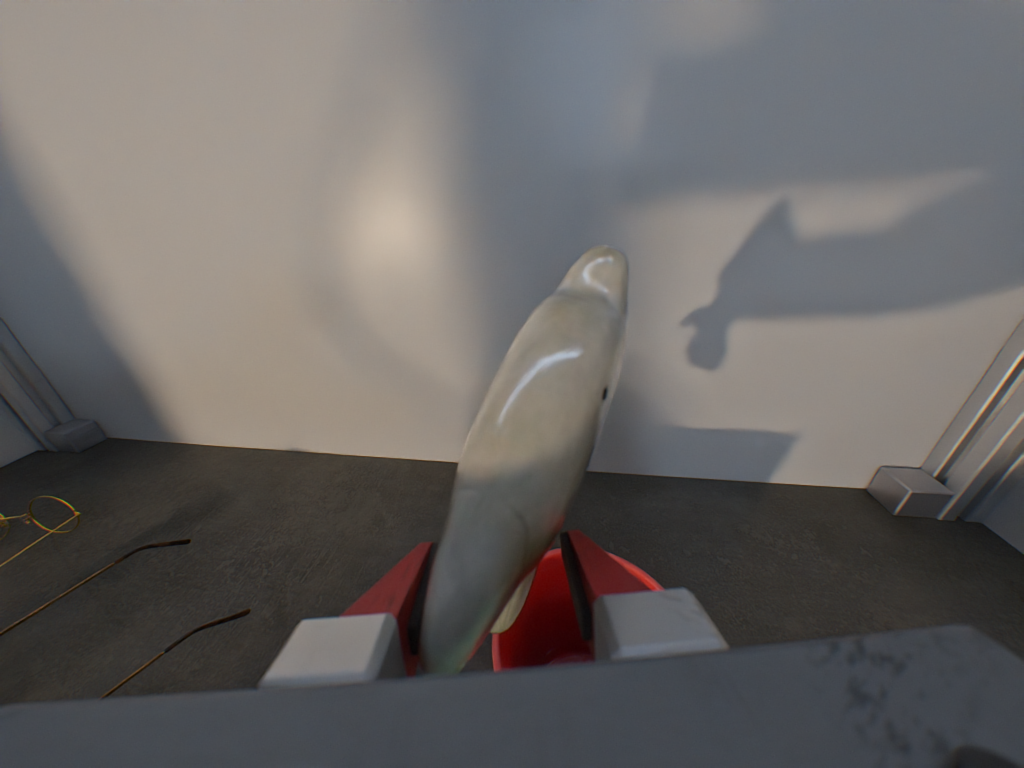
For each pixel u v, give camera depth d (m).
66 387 0.469
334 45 0.251
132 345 0.415
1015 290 0.263
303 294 0.351
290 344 0.382
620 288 0.069
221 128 0.287
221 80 0.271
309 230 0.318
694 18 0.218
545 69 0.241
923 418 0.321
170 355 0.414
